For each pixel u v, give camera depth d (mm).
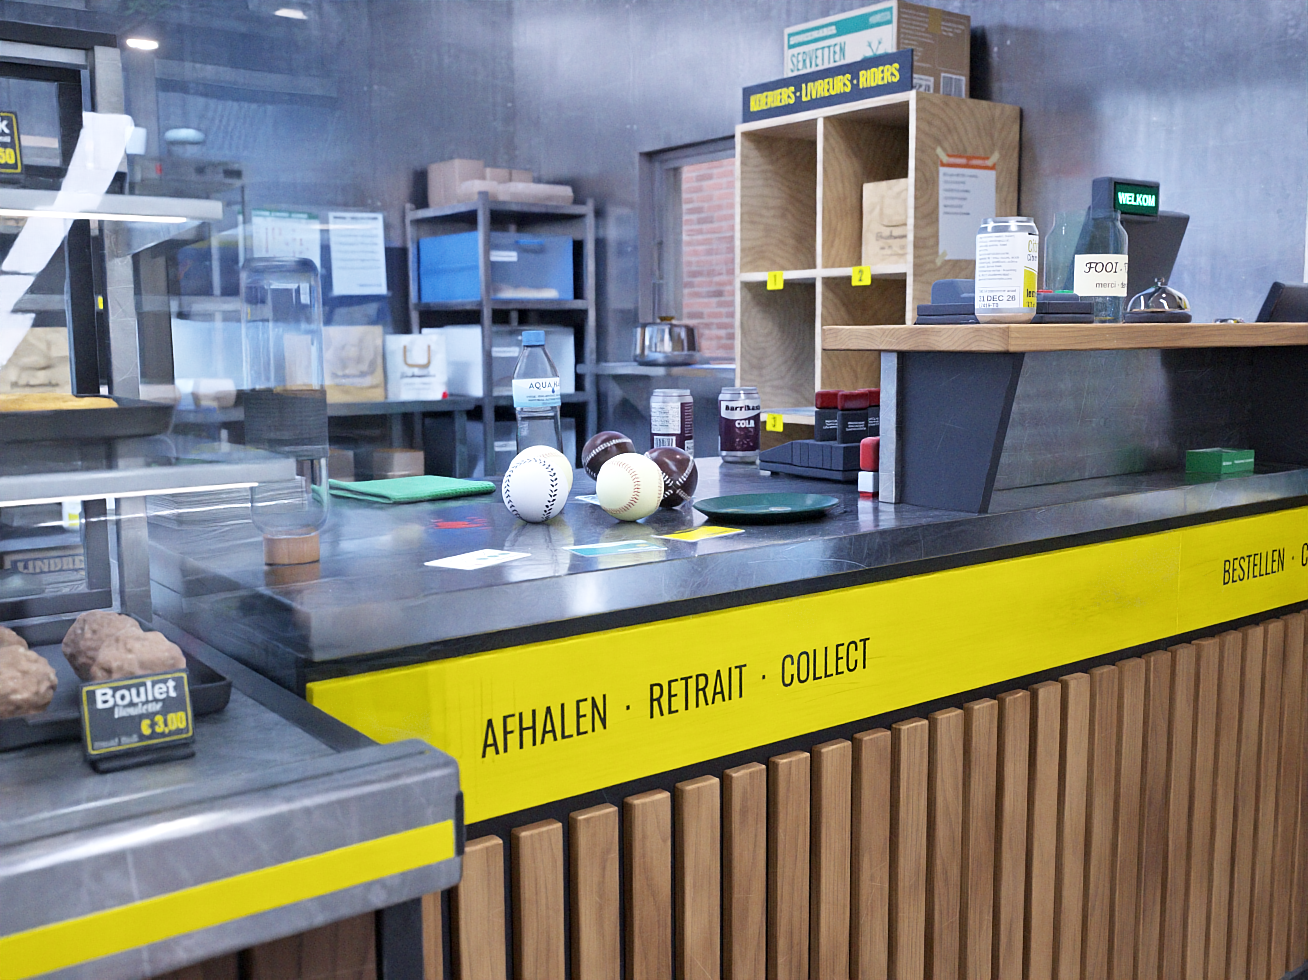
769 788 1288
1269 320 2306
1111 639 1609
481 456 4628
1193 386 1892
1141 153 2982
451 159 4989
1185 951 1797
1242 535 1780
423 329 4915
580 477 1820
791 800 1289
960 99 3092
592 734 1133
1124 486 1670
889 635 1357
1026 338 1364
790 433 3709
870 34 3175
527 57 5022
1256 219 2779
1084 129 3096
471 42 4994
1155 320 1702
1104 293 1585
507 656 1072
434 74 4912
